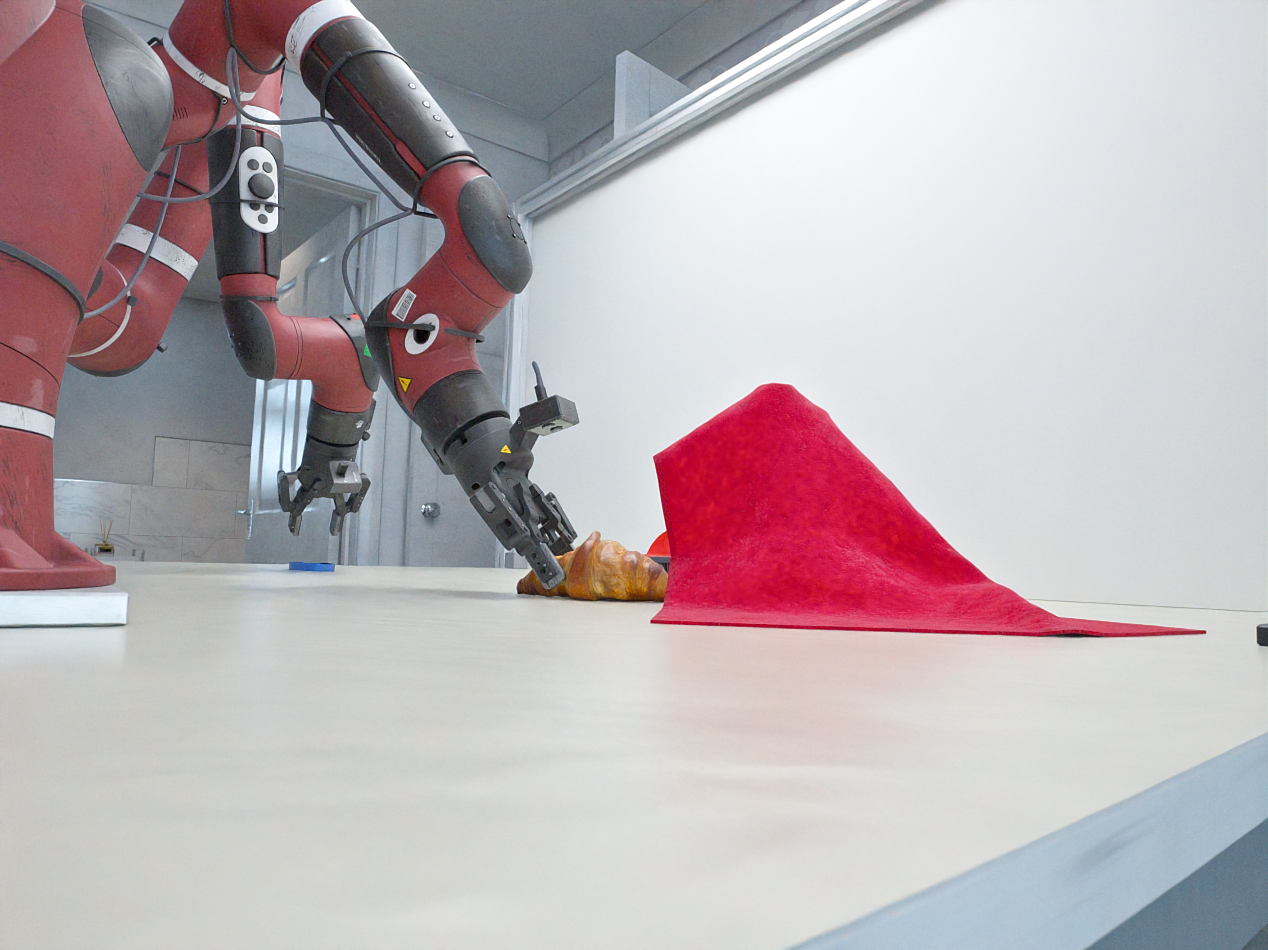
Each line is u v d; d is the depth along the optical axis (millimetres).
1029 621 493
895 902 103
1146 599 850
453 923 92
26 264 405
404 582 971
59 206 420
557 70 2561
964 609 550
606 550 729
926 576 593
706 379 1420
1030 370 971
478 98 2723
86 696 214
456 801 138
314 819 126
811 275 1252
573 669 300
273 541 2967
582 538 1674
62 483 4577
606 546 737
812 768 167
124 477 4785
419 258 2648
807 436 646
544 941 89
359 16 802
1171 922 186
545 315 1857
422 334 890
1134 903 148
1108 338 902
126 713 195
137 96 471
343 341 1097
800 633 465
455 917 94
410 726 195
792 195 1295
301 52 789
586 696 244
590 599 719
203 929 88
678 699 244
